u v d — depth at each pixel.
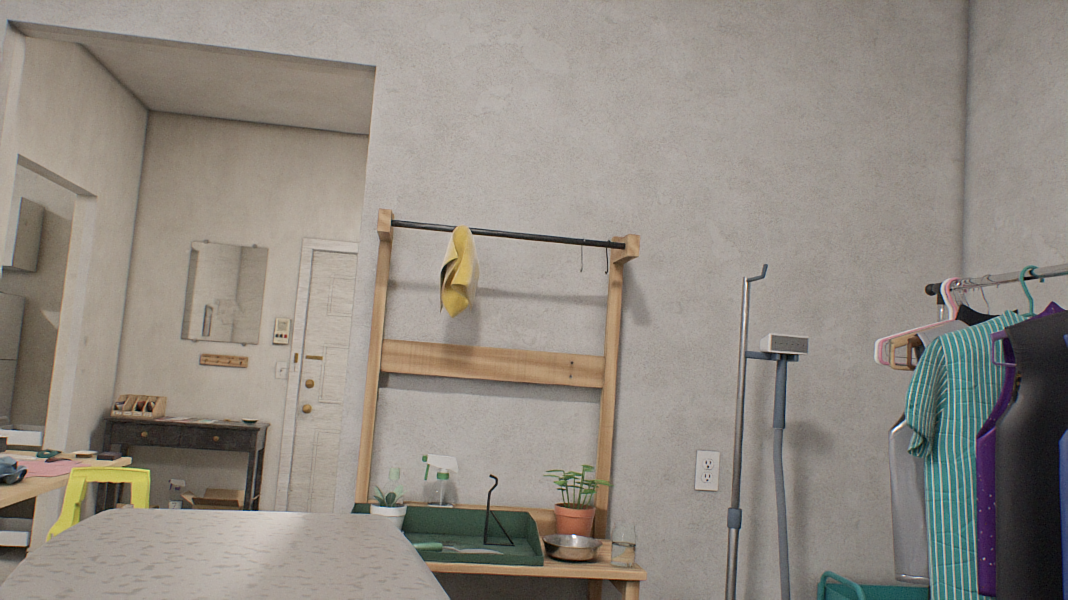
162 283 5.541
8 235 5.113
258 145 5.712
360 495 2.227
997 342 1.799
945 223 2.630
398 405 2.327
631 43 2.523
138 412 5.164
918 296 2.594
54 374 4.763
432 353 2.300
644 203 2.486
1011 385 1.689
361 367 2.321
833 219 2.573
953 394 1.789
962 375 1.781
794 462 2.487
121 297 5.419
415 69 2.416
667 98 2.525
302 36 2.375
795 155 2.572
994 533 1.615
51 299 5.428
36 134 4.059
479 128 2.430
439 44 2.433
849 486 2.506
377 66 2.400
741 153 2.546
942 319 2.152
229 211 5.646
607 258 2.249
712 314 2.488
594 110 2.487
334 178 5.771
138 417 5.161
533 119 2.457
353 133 5.814
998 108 2.521
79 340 4.803
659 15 2.545
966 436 1.759
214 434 5.143
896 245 2.598
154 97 5.325
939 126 2.656
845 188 2.588
